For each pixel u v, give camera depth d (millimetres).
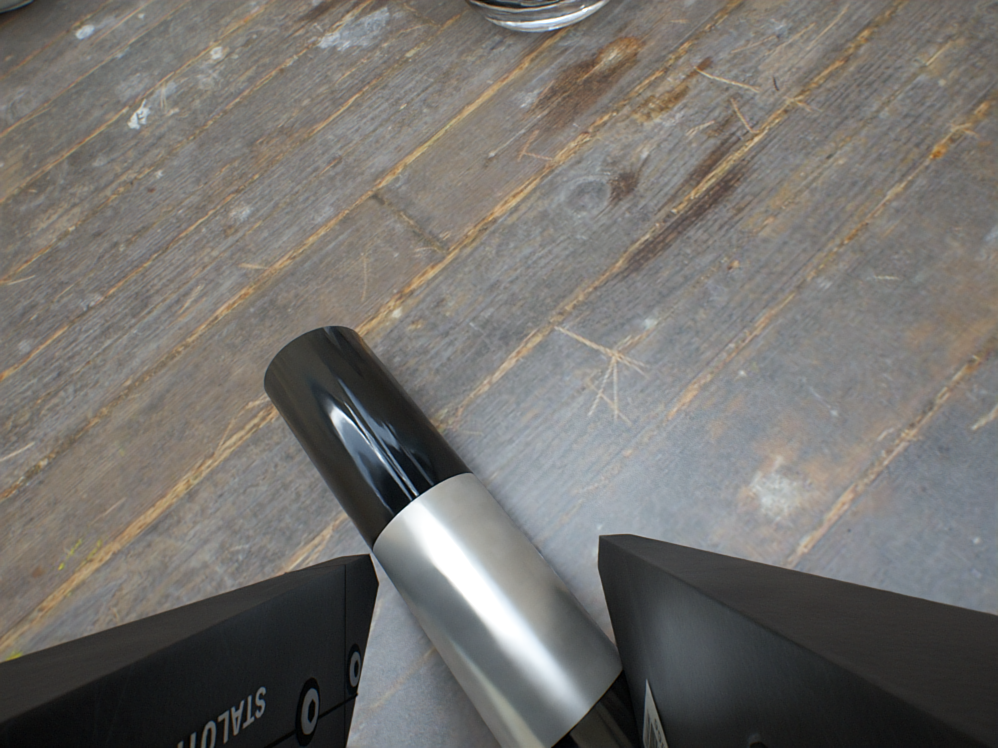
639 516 119
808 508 114
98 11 244
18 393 167
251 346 157
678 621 58
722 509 117
